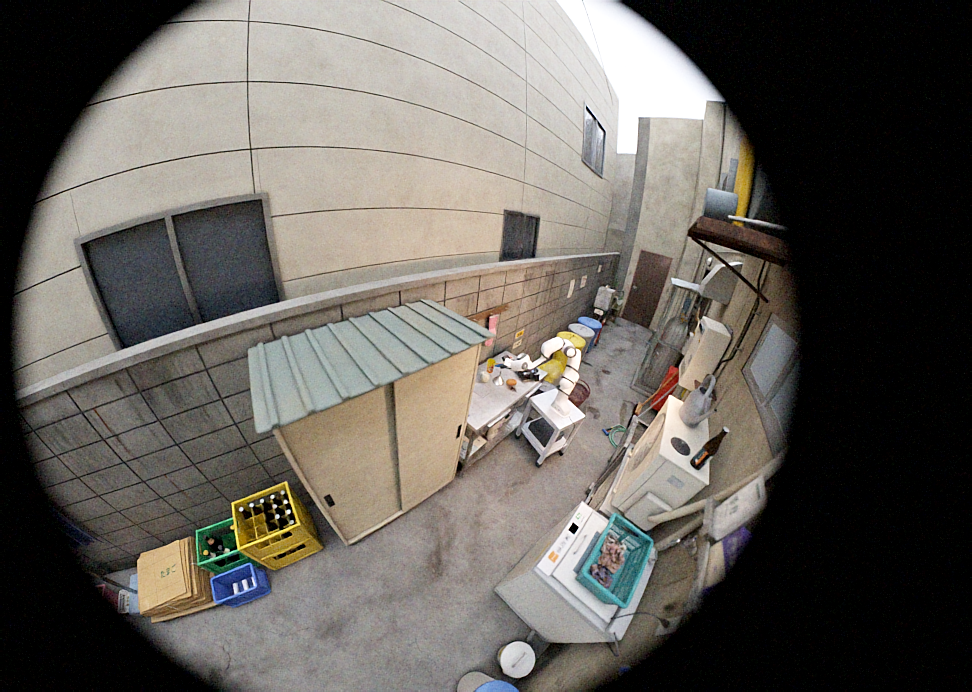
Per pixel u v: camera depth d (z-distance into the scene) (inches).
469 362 51.22
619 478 48.68
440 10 42.57
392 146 60.98
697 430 31.45
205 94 29.69
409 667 30.50
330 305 49.67
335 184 57.71
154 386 33.26
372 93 50.06
